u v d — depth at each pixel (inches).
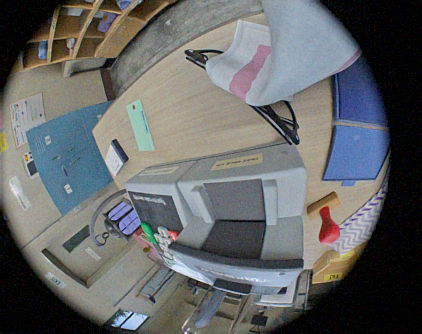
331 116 3.10
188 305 62.33
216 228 4.32
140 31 38.82
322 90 2.95
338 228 2.28
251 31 3.34
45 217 24.74
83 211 41.82
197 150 7.41
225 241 3.58
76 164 32.89
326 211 3.56
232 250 3.12
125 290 39.55
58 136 27.68
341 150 3.00
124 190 9.93
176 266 7.36
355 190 2.84
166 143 8.38
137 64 48.58
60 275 16.88
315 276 4.17
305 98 3.59
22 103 18.39
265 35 3.16
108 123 11.44
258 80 2.97
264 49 3.43
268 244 2.71
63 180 27.75
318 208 4.13
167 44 38.20
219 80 3.41
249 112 5.19
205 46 4.68
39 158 20.89
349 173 2.95
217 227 4.35
